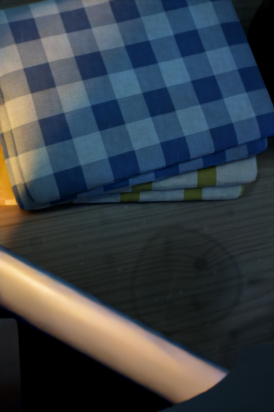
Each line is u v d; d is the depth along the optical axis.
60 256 0.324
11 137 0.283
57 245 0.325
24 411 0.299
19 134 0.281
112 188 0.298
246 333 0.337
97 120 0.288
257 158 0.361
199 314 0.334
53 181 0.279
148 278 0.332
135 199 0.328
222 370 0.189
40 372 0.305
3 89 0.284
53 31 0.293
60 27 0.295
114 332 0.187
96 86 0.292
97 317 0.185
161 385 0.199
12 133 0.282
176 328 0.329
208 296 0.337
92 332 0.189
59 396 0.305
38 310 0.191
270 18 0.329
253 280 0.345
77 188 0.282
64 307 0.186
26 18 0.292
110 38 0.300
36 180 0.277
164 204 0.342
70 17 0.298
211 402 0.069
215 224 0.346
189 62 0.307
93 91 0.291
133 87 0.297
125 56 0.300
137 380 0.209
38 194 0.277
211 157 0.311
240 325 0.337
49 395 0.304
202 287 0.337
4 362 0.124
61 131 0.284
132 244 0.334
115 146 0.288
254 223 0.352
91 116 0.288
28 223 0.324
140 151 0.290
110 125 0.289
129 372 0.202
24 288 0.185
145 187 0.316
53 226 0.326
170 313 0.330
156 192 0.329
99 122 0.288
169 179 0.318
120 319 0.185
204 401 0.069
